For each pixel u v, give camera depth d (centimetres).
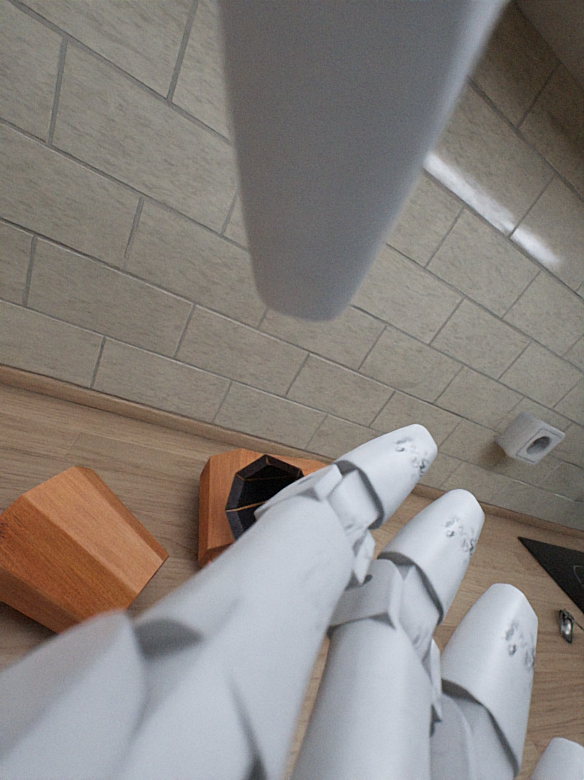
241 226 31.0
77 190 27.3
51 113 24.8
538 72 29.1
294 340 38.1
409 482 6.1
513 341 44.2
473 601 40.8
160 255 30.9
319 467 26.3
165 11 23.1
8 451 28.2
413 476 6.3
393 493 5.7
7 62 23.0
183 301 33.5
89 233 29.0
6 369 33.3
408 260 35.8
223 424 42.5
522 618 6.2
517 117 30.5
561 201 35.5
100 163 26.7
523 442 50.0
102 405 37.3
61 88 24.1
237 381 39.7
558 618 46.2
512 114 30.3
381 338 40.2
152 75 24.6
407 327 40.0
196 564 27.7
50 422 32.8
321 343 39.0
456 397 47.7
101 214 28.5
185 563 27.3
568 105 30.8
